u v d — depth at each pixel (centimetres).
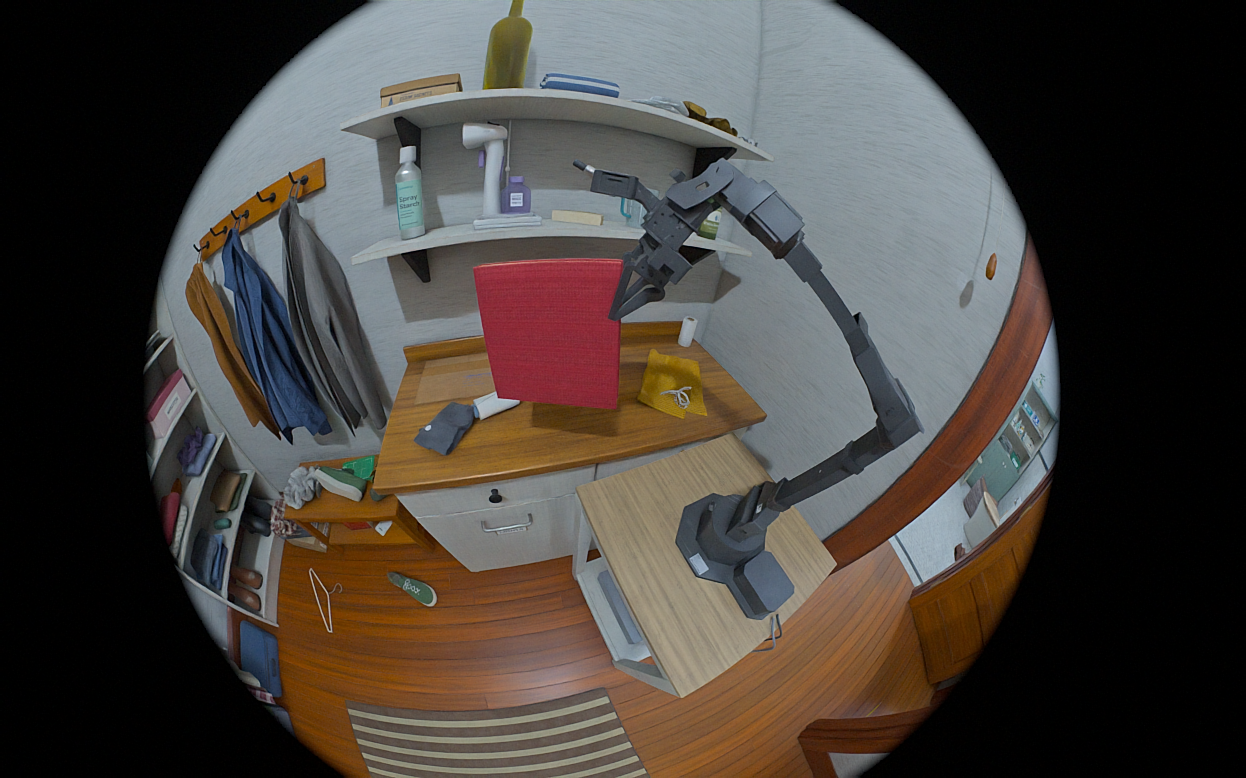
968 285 18.2
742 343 92.7
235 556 42.5
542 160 55.6
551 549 100.7
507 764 37.2
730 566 45.6
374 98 25.4
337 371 58.6
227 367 35.2
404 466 51.4
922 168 17.1
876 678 45.0
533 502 71.9
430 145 42.5
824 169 42.8
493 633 85.5
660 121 43.2
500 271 31.7
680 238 27.0
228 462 56.1
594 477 74.3
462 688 62.5
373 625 70.8
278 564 65.4
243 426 56.8
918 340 34.2
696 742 49.2
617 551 48.6
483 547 83.8
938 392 30.4
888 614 74.7
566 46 32.4
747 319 88.2
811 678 62.6
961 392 24.4
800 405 71.9
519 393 42.3
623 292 29.5
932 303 28.6
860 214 39.3
